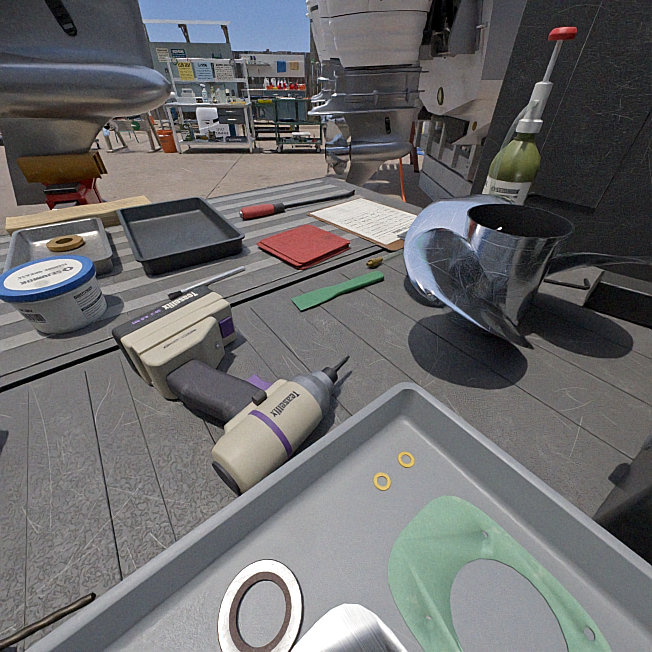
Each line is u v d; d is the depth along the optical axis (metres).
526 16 0.580
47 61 0.741
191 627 0.214
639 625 0.215
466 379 0.396
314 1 2.967
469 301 0.333
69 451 0.318
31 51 0.731
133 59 0.805
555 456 0.316
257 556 0.246
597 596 0.229
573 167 0.605
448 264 0.364
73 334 0.453
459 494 0.283
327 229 0.771
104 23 0.752
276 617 0.218
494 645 0.209
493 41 1.565
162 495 0.286
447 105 2.160
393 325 0.485
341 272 0.613
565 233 0.396
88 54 0.760
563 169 0.618
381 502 0.277
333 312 0.508
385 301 0.535
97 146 6.325
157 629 0.214
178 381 0.327
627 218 0.574
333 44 2.255
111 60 0.782
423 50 2.217
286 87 9.551
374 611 0.221
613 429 0.341
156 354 0.332
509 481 0.263
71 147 0.874
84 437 0.330
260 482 0.246
